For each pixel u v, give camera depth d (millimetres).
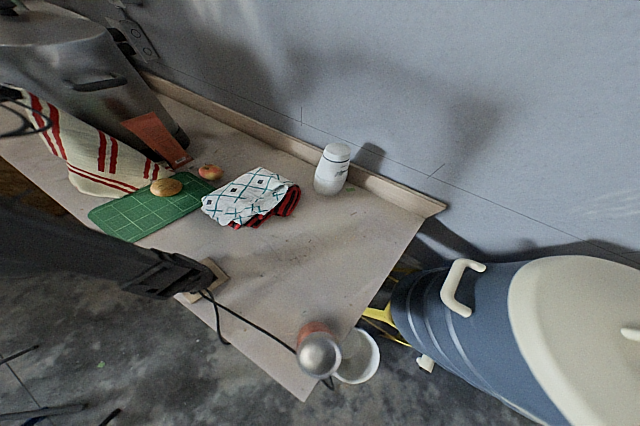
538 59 230
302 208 537
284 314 377
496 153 339
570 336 232
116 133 456
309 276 426
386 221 540
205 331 1013
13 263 937
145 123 429
